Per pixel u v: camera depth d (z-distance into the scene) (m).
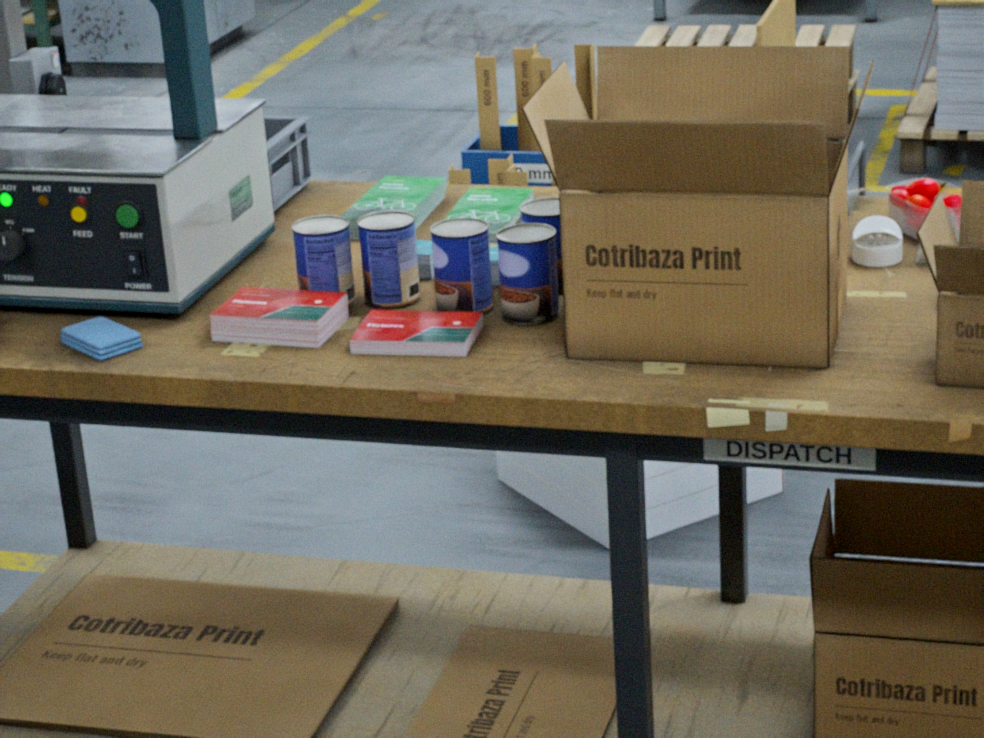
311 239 2.733
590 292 2.535
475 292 2.715
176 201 2.732
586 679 3.137
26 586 4.016
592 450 2.517
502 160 4.914
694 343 2.528
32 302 2.820
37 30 7.700
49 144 2.835
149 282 2.756
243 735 3.033
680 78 2.658
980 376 2.411
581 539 4.060
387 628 3.331
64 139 2.854
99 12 7.614
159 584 3.482
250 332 2.684
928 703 2.810
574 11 8.265
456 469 4.390
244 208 2.944
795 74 2.621
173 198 2.723
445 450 4.482
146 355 2.672
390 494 4.297
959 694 2.792
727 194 2.684
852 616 2.786
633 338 2.544
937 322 2.405
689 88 2.657
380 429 2.587
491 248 2.868
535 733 3.007
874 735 2.850
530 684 3.133
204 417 2.651
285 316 2.670
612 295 2.530
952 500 2.943
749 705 3.057
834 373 2.486
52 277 2.794
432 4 8.534
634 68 2.670
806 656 3.175
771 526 4.063
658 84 2.666
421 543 4.085
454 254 2.693
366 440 2.598
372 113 7.037
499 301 2.778
